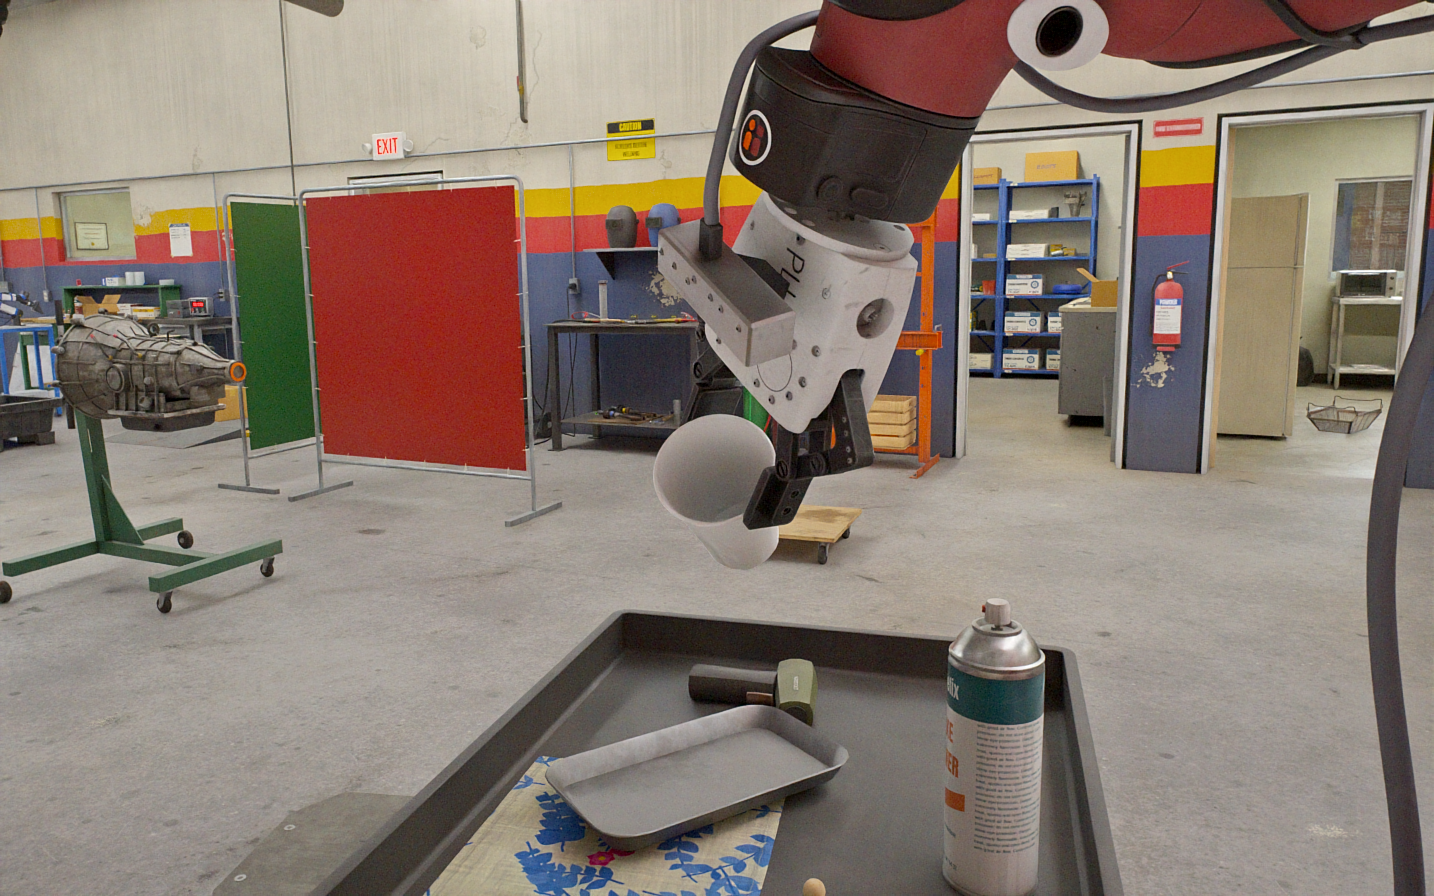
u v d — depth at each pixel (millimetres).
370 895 706
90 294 10330
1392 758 274
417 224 5434
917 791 864
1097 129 6055
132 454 7454
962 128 443
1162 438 6143
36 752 2812
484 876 754
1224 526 4908
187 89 9312
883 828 809
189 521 5403
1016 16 405
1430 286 5458
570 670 1037
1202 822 2355
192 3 9130
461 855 781
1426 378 276
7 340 11052
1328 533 4751
